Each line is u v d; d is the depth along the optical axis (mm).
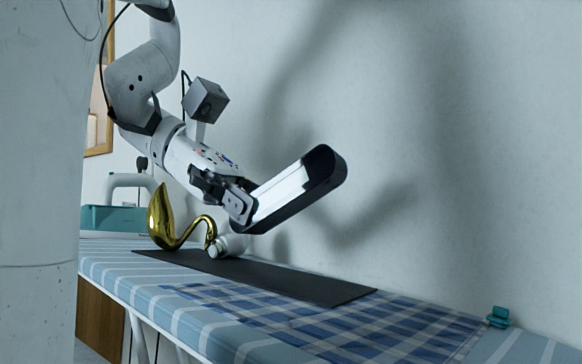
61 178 174
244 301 350
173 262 554
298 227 605
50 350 178
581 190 116
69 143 176
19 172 162
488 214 249
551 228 158
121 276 461
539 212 175
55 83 164
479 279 260
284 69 625
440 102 313
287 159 632
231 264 545
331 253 526
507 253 220
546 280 163
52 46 159
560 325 139
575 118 117
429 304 301
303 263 590
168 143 577
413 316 266
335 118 512
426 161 344
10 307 166
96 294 1329
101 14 187
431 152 335
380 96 417
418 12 328
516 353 140
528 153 187
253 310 319
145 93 591
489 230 247
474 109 261
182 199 1013
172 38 569
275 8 632
